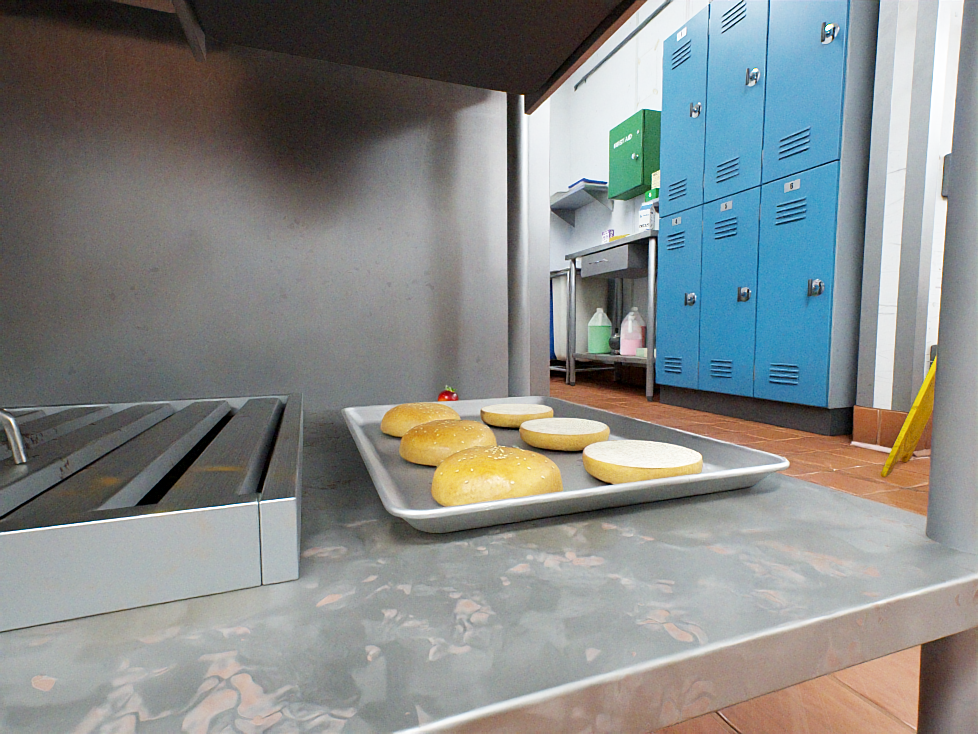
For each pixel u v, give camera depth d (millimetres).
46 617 227
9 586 222
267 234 860
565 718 183
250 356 865
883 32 1530
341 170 894
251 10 544
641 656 200
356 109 896
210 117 820
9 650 210
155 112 794
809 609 233
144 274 804
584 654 201
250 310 860
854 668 564
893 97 1509
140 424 526
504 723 174
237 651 205
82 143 766
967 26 287
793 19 1815
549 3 535
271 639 213
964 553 291
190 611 236
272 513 256
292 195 870
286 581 262
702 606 235
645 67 3278
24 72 738
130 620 229
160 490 354
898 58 1495
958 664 298
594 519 344
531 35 591
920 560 282
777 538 311
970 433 288
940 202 1469
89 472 323
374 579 263
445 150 956
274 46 611
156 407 607
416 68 662
